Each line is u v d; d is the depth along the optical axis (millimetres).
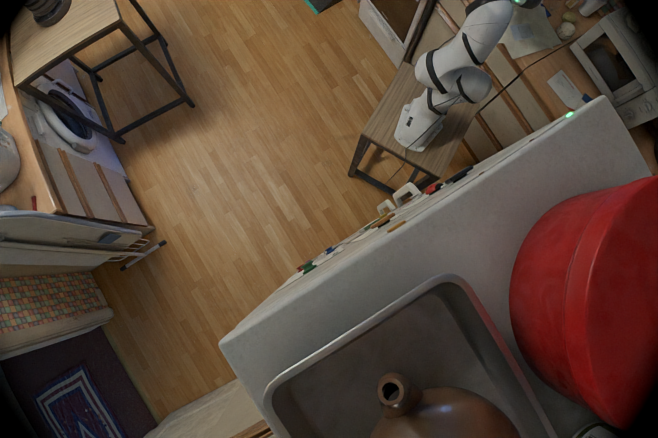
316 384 316
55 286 1671
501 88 1466
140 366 1982
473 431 227
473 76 958
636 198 226
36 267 1487
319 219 2083
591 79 1247
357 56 2192
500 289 328
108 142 2074
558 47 1258
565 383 257
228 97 2156
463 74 960
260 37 2201
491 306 326
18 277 1447
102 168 1766
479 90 972
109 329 2002
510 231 334
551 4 1240
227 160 2115
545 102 1262
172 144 2123
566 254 256
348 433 312
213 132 2132
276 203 2091
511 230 334
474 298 288
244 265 2051
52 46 1221
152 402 1961
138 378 1975
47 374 1964
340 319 324
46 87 1518
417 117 1239
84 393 1948
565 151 343
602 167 342
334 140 2134
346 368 318
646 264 221
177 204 2085
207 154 2118
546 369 281
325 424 312
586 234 243
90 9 1238
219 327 2013
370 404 315
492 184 339
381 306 326
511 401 308
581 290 226
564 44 1261
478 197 337
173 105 2009
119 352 1986
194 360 1991
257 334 322
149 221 2072
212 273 2045
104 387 1964
